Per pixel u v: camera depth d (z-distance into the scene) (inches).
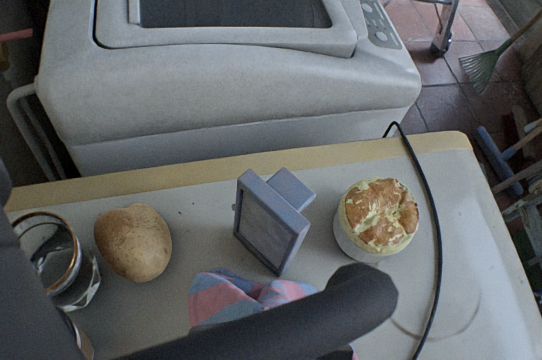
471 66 79.16
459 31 84.13
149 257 15.59
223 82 20.58
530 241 57.02
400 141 22.30
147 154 24.63
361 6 26.66
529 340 17.90
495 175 66.95
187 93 20.65
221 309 9.22
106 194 18.63
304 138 27.19
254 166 20.32
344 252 18.90
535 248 53.42
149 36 19.50
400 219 17.56
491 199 21.67
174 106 21.28
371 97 24.59
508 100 76.26
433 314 17.70
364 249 17.19
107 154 23.61
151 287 17.01
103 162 24.21
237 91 21.44
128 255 15.33
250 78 20.84
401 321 17.69
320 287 17.98
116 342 15.73
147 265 15.52
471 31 85.10
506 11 91.79
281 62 21.01
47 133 39.91
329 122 26.17
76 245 13.73
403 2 85.87
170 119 22.14
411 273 18.84
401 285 18.50
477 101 74.61
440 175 21.68
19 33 23.45
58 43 18.83
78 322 15.85
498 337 17.82
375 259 18.07
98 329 15.86
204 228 18.57
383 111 26.40
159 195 19.02
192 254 17.94
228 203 19.29
